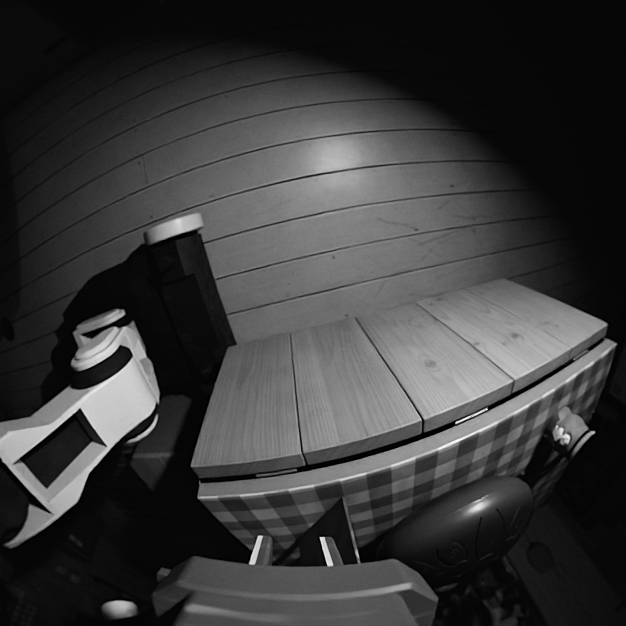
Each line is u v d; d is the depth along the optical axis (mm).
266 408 459
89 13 441
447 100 819
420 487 359
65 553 1057
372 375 486
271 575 76
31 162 683
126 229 870
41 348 961
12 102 493
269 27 665
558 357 362
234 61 711
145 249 905
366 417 389
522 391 435
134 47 607
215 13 607
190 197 870
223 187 874
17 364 967
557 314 475
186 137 795
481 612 1239
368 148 875
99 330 638
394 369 486
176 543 1597
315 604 59
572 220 1033
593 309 1255
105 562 1410
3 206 708
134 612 187
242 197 893
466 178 934
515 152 902
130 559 1740
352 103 813
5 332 896
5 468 186
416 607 59
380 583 68
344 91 794
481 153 901
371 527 390
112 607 172
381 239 986
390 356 529
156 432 804
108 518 1464
